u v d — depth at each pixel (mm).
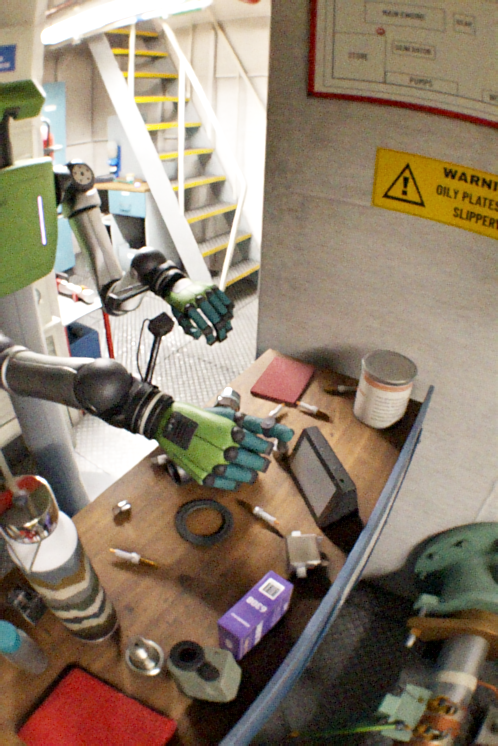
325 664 1117
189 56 2814
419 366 933
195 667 338
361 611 1287
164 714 374
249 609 429
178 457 479
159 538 612
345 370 1049
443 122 659
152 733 339
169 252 3488
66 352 1882
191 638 474
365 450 788
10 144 776
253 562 584
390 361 831
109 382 489
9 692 353
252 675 431
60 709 345
